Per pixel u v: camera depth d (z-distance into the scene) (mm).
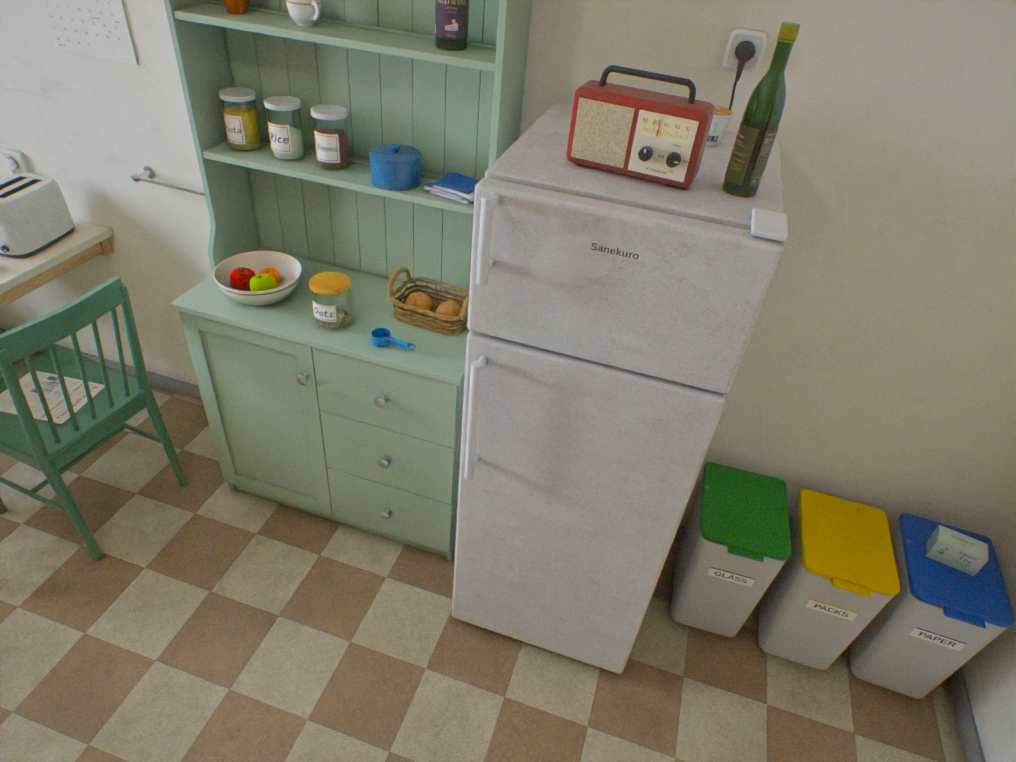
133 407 2156
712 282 1157
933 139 1468
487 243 1184
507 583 1865
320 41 1549
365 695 1894
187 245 2343
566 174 1251
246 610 2072
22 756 1700
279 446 2174
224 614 2055
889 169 1529
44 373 2180
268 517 2363
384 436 1973
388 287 1897
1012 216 1508
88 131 2183
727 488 2019
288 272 2033
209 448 2603
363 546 2298
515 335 1354
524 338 1352
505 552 1785
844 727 1934
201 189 2105
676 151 1187
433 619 2100
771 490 2027
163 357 2753
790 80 1486
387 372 1814
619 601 1757
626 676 2003
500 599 1921
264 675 1915
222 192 1958
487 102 1692
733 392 2006
